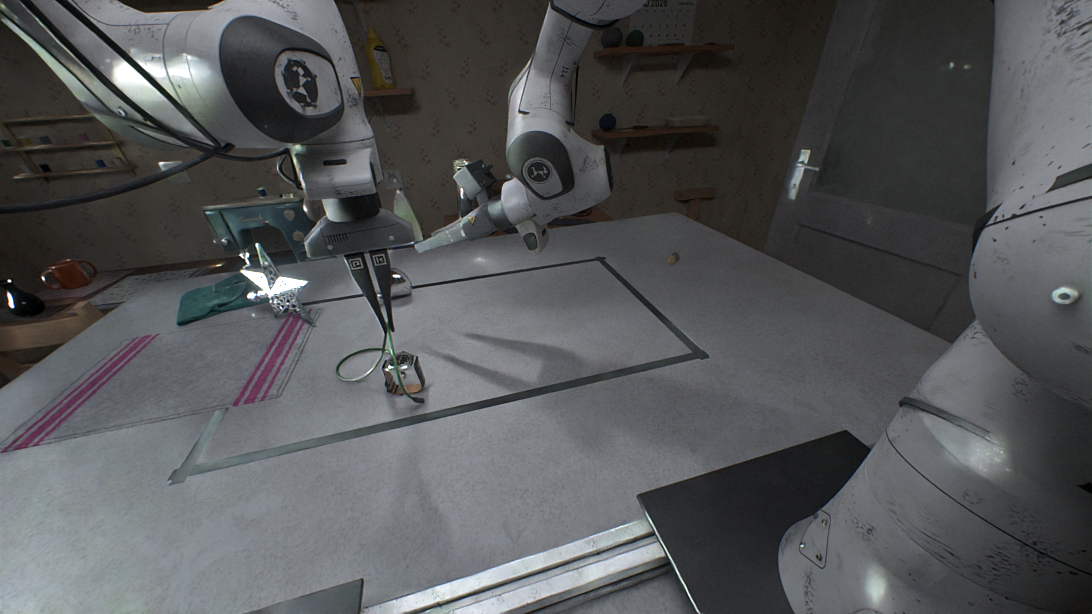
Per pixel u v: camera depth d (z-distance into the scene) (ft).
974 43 3.588
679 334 2.357
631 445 1.652
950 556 0.658
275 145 1.002
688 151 6.122
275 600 1.194
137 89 0.874
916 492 0.690
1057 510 0.528
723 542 1.147
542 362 2.179
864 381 1.927
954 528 0.640
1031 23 0.432
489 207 2.048
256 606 1.181
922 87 3.795
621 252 3.545
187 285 3.337
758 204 6.642
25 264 4.898
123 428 1.866
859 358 2.084
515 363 2.182
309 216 4.633
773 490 1.284
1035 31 0.425
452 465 1.604
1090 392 0.345
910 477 0.700
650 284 2.959
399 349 2.352
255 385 2.102
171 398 2.037
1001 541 0.591
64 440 1.814
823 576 0.910
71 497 1.542
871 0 3.981
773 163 6.180
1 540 1.394
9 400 2.088
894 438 0.753
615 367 2.112
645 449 1.631
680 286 2.908
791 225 5.438
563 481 1.516
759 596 1.022
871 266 4.606
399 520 1.405
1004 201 0.383
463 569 1.251
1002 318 0.386
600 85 5.313
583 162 1.688
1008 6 0.468
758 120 6.105
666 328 2.423
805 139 4.970
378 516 1.422
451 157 5.381
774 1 5.230
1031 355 0.373
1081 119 0.346
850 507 0.862
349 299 2.964
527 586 1.086
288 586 1.227
